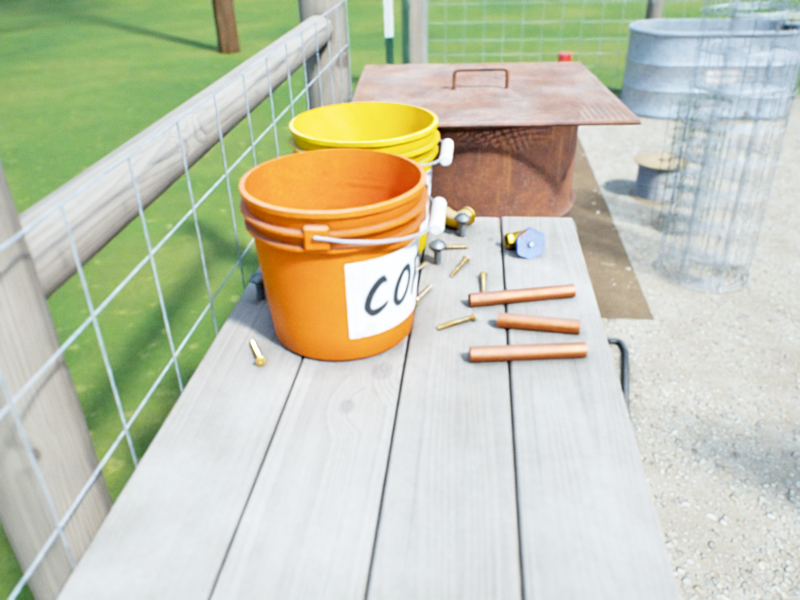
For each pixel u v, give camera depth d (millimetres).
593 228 3407
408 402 884
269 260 909
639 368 2385
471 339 1007
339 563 670
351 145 1069
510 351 945
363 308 916
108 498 854
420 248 1241
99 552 689
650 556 668
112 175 895
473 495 743
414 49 5097
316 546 688
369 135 1304
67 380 757
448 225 1345
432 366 951
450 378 926
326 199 1068
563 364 947
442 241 1195
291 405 884
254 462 795
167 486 766
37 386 707
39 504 759
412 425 845
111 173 897
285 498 745
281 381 930
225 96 1274
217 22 7579
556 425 837
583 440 813
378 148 1079
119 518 727
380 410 870
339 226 842
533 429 832
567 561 665
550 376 923
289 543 692
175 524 718
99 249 841
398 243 897
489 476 767
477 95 1783
